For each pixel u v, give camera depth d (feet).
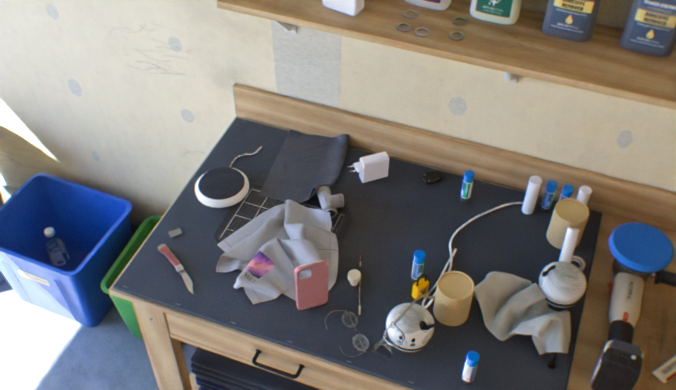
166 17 6.963
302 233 6.177
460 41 5.328
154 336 6.482
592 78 5.044
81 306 8.664
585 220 6.016
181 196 6.639
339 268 6.097
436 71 6.281
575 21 5.208
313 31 6.459
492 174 6.735
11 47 8.057
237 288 5.950
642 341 5.678
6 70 8.356
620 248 5.740
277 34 6.623
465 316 5.693
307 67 6.755
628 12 5.342
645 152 6.079
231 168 6.738
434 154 6.823
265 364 6.104
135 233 8.752
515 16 5.413
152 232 6.372
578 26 5.225
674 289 6.005
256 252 6.152
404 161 6.939
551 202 6.427
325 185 6.580
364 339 5.643
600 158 6.277
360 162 6.635
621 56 5.209
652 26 5.059
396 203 6.582
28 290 8.955
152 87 7.680
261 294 5.909
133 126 8.216
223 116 7.590
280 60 6.814
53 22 7.558
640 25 5.089
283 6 5.628
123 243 8.937
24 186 8.988
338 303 5.865
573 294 5.674
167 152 8.309
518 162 6.535
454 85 6.311
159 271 6.077
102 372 8.645
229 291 5.942
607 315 5.837
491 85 6.178
